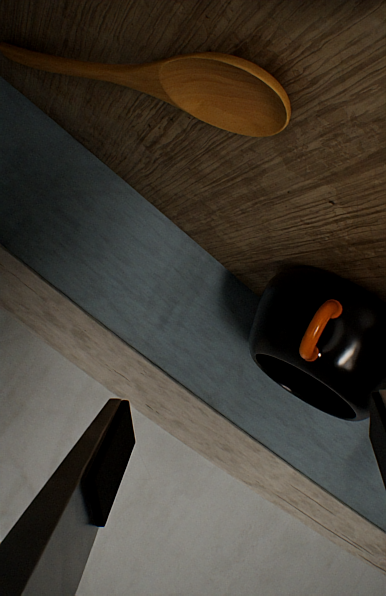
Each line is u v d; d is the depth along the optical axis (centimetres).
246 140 26.3
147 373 41.8
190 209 38.5
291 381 38.4
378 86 17.8
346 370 29.9
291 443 47.0
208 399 44.2
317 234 30.0
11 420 38.3
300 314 31.2
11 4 28.0
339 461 48.8
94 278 41.2
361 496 49.7
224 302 45.2
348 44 17.0
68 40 28.0
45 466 39.1
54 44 29.3
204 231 40.5
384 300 31.5
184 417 42.7
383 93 18.0
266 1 17.6
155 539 41.9
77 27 26.3
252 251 38.0
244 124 23.6
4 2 28.3
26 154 39.7
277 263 37.0
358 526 48.7
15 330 38.8
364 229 26.4
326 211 27.3
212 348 44.6
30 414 38.9
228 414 44.8
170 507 42.5
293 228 31.2
